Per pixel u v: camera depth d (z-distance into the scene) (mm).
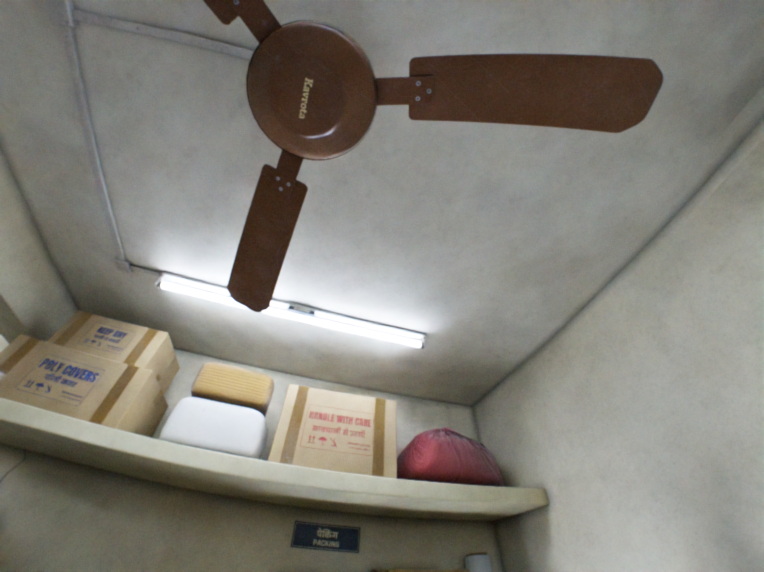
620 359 1030
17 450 973
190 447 907
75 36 627
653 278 981
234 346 1518
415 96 457
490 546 1294
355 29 652
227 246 1090
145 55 672
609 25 611
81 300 1322
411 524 1284
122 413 932
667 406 824
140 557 899
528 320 1327
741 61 623
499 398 1663
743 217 730
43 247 1089
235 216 1004
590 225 990
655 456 811
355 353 1523
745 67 630
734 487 604
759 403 607
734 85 661
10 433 842
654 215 950
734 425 643
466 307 1278
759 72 634
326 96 416
